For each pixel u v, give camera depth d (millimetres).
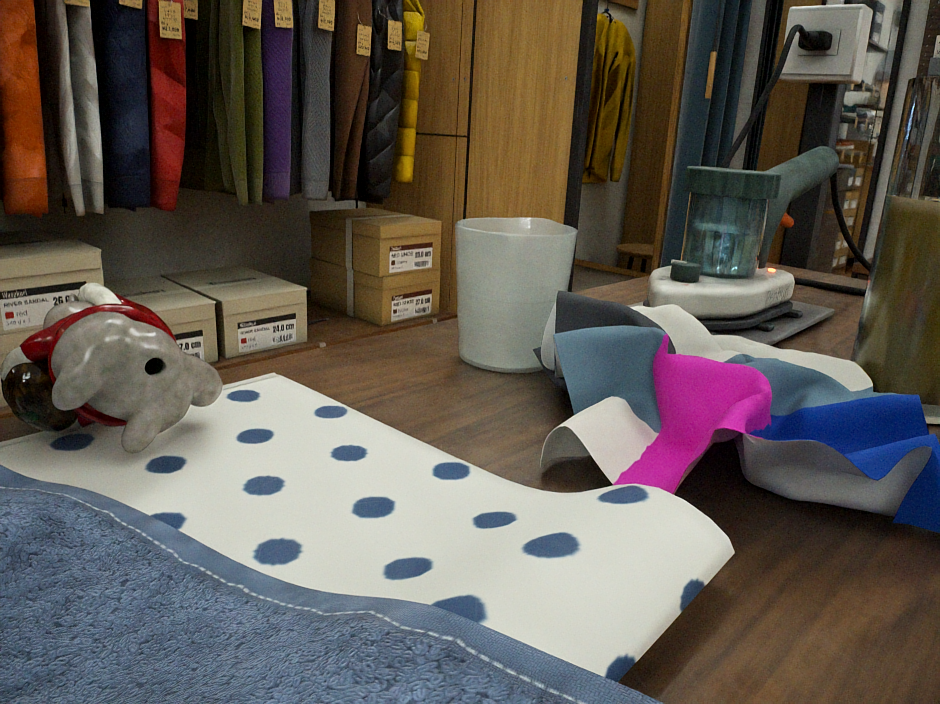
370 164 1650
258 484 222
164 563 173
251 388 301
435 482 230
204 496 212
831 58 631
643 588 155
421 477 232
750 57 2127
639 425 259
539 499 215
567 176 1690
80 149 1177
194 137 1417
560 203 1720
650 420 264
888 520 223
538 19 1660
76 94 1143
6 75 1050
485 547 181
